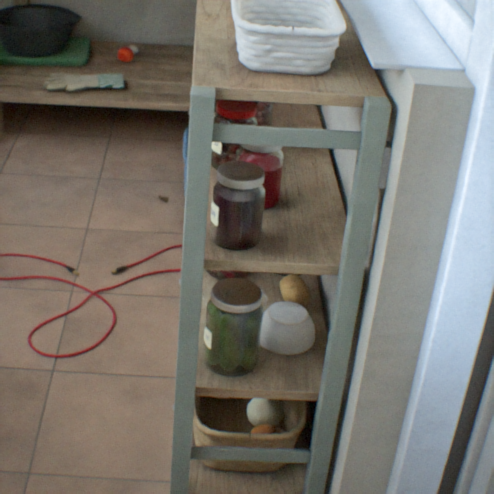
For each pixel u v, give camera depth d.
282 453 1.394
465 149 1.070
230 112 1.442
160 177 2.706
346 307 1.247
